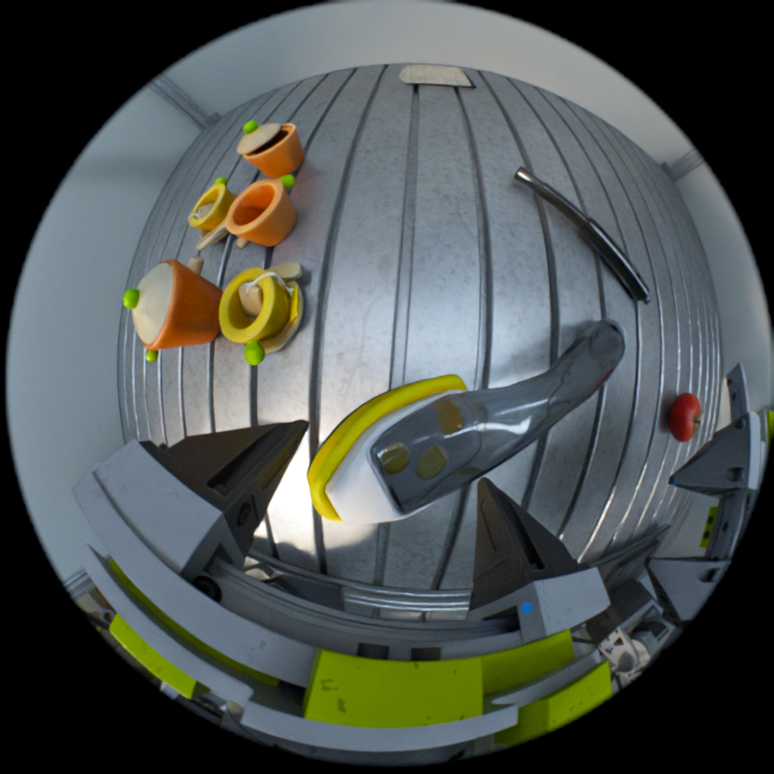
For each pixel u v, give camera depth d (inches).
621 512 5.28
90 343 5.18
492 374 5.66
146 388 7.59
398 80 4.59
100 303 5.45
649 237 4.08
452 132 4.97
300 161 5.47
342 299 5.94
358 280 5.85
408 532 6.26
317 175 5.69
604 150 3.58
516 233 5.22
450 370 5.78
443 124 4.94
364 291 5.86
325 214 5.79
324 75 4.77
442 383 4.35
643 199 3.73
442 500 6.06
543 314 5.36
